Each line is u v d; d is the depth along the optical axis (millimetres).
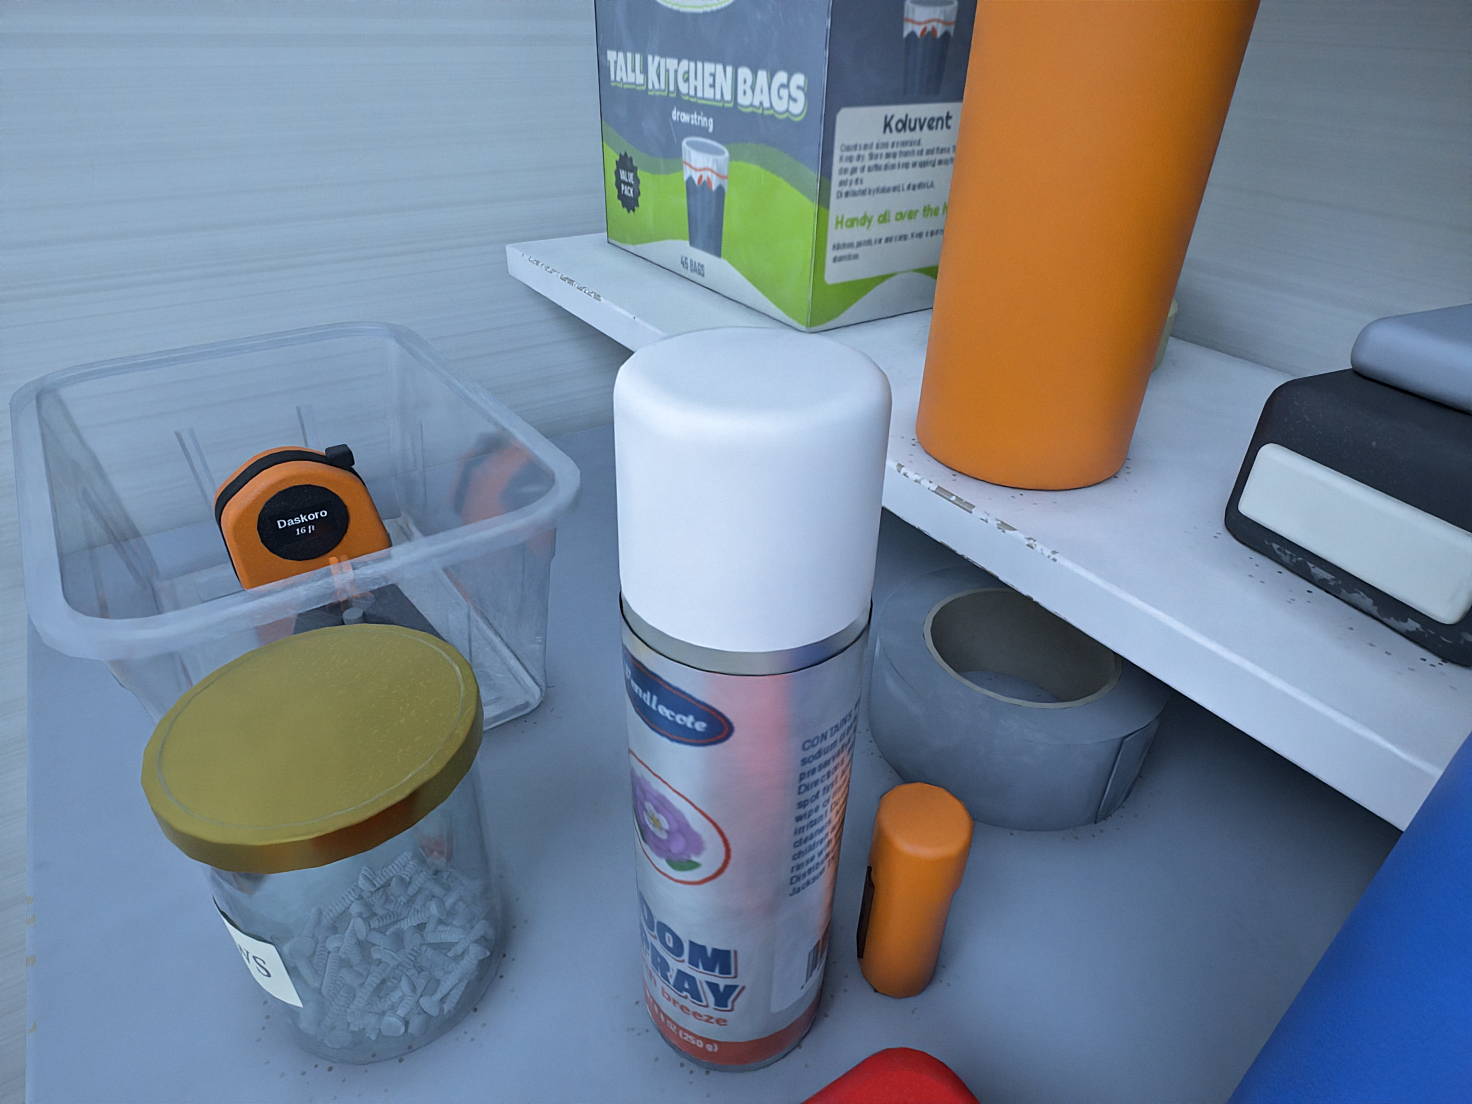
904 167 392
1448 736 190
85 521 505
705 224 449
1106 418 267
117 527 516
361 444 575
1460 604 199
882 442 169
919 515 292
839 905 315
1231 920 314
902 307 433
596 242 546
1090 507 273
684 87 430
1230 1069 270
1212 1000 288
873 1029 277
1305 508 227
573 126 558
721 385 163
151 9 420
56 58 409
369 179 506
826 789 208
